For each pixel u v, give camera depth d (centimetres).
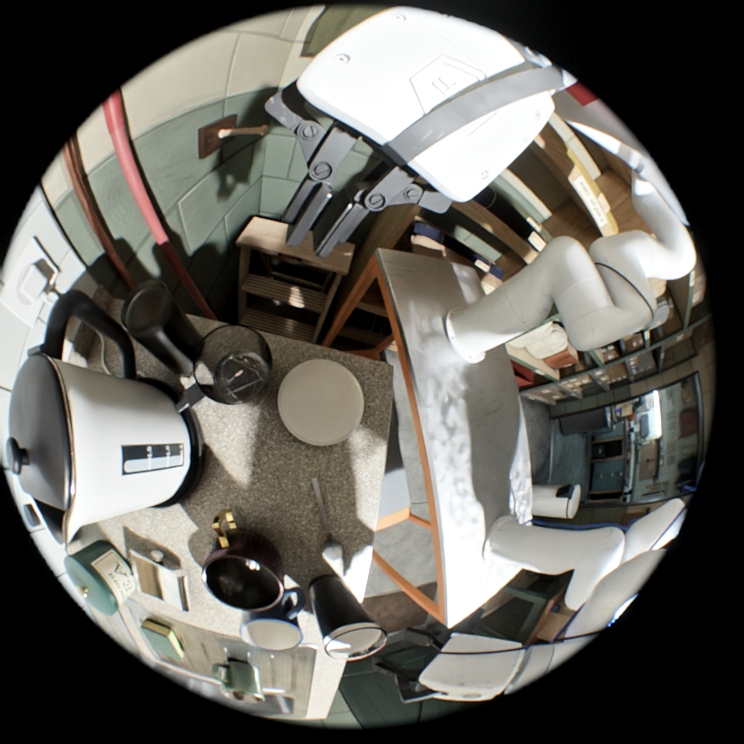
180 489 19.8
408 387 40.6
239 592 14.9
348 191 10.4
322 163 7.4
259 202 86.3
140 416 13.4
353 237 107.1
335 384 32.1
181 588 13.5
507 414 44.1
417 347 40.0
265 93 29.4
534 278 24.6
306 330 108.7
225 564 18.3
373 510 29.5
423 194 9.8
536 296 25.5
